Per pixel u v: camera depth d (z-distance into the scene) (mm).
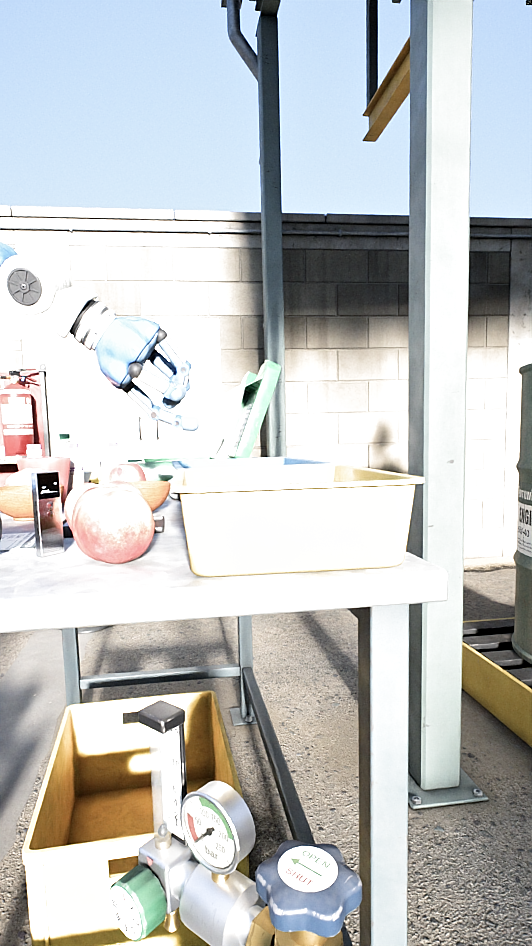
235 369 3437
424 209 1195
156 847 387
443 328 1216
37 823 935
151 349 720
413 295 1266
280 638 2409
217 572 507
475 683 1797
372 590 504
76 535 566
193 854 358
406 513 515
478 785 1372
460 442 1250
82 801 1337
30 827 918
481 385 3660
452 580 1286
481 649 1860
